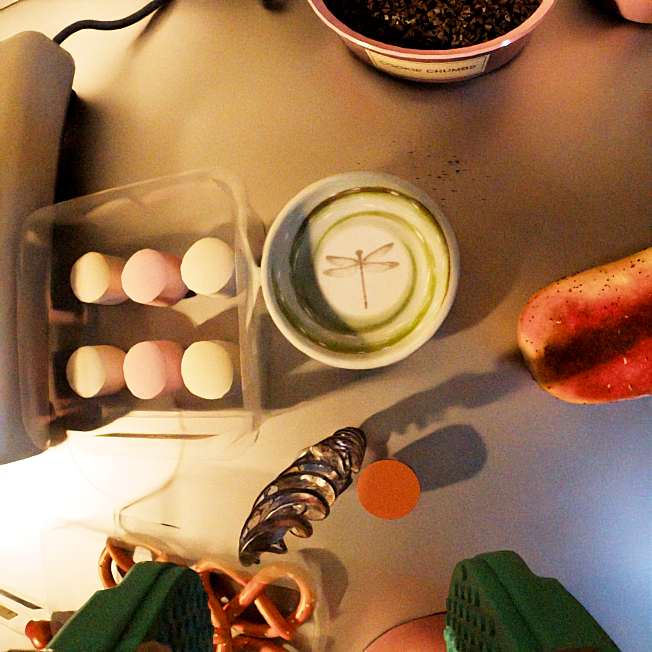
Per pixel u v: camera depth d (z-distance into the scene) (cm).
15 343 24.3
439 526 23.7
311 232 24.4
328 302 24.4
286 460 25.6
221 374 22.9
